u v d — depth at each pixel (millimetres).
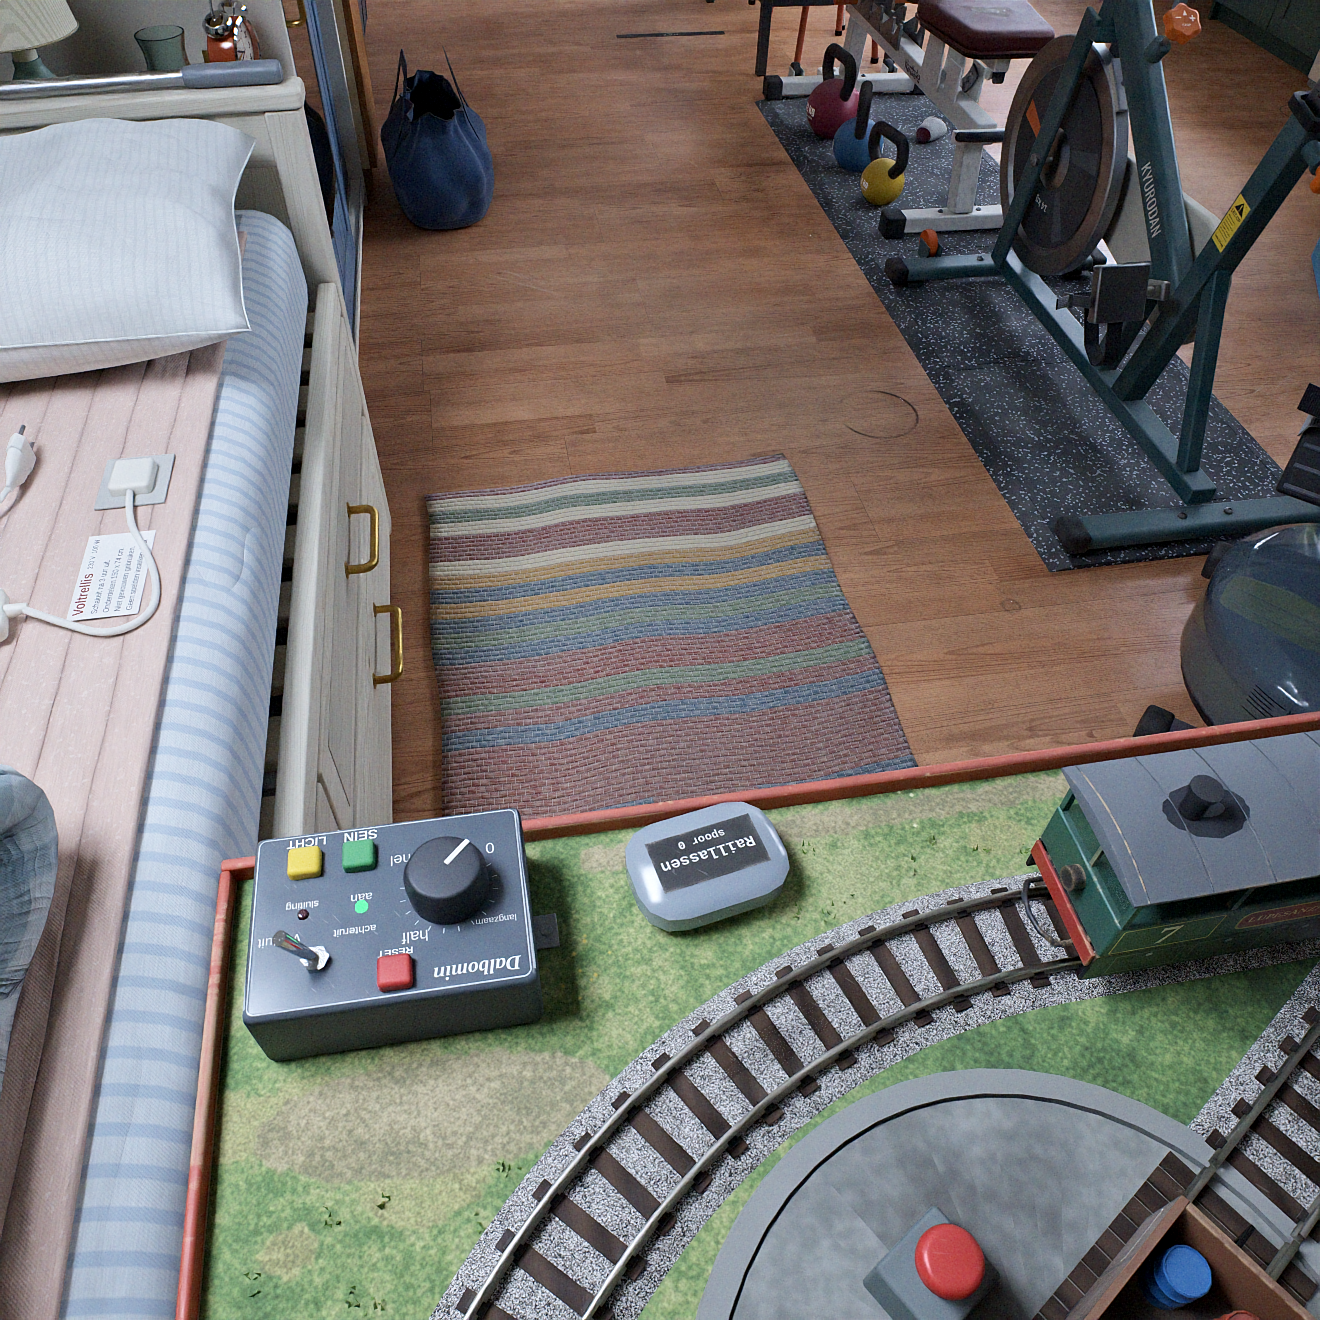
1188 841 382
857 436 1995
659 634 1632
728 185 2727
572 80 3218
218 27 1407
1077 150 1987
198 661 796
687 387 2094
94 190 1007
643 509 1828
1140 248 1926
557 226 2552
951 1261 324
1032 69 2092
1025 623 1668
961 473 1925
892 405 2066
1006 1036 424
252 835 799
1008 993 432
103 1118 563
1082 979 423
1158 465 1838
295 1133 393
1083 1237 370
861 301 2336
